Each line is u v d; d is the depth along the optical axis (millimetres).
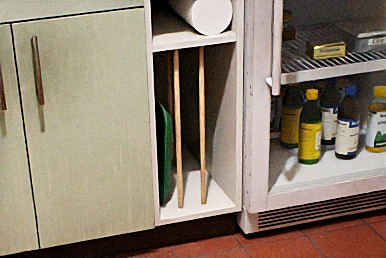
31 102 2123
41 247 2332
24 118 2139
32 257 2417
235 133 2359
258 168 2363
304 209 2518
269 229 2519
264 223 2501
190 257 2462
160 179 2544
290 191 2432
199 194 2542
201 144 2388
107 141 2233
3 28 2016
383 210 2653
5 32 2022
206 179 2627
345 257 2425
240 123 2339
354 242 2494
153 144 2296
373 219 2607
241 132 2354
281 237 2538
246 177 2405
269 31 2173
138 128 2240
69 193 2276
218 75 2407
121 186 2310
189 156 2779
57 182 2250
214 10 2187
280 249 2478
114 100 2183
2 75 2070
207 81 2509
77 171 2251
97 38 2092
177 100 2300
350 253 2442
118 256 2485
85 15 2056
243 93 2312
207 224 2530
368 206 2579
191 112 2719
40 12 2022
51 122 2164
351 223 2592
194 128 2719
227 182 2501
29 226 2290
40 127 2162
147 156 2288
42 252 2418
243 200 2478
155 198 2379
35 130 2162
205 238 2552
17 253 2397
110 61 2130
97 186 2289
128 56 2137
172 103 2634
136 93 2191
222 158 2505
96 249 2464
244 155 2405
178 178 2421
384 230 2546
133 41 2121
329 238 2520
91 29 2077
